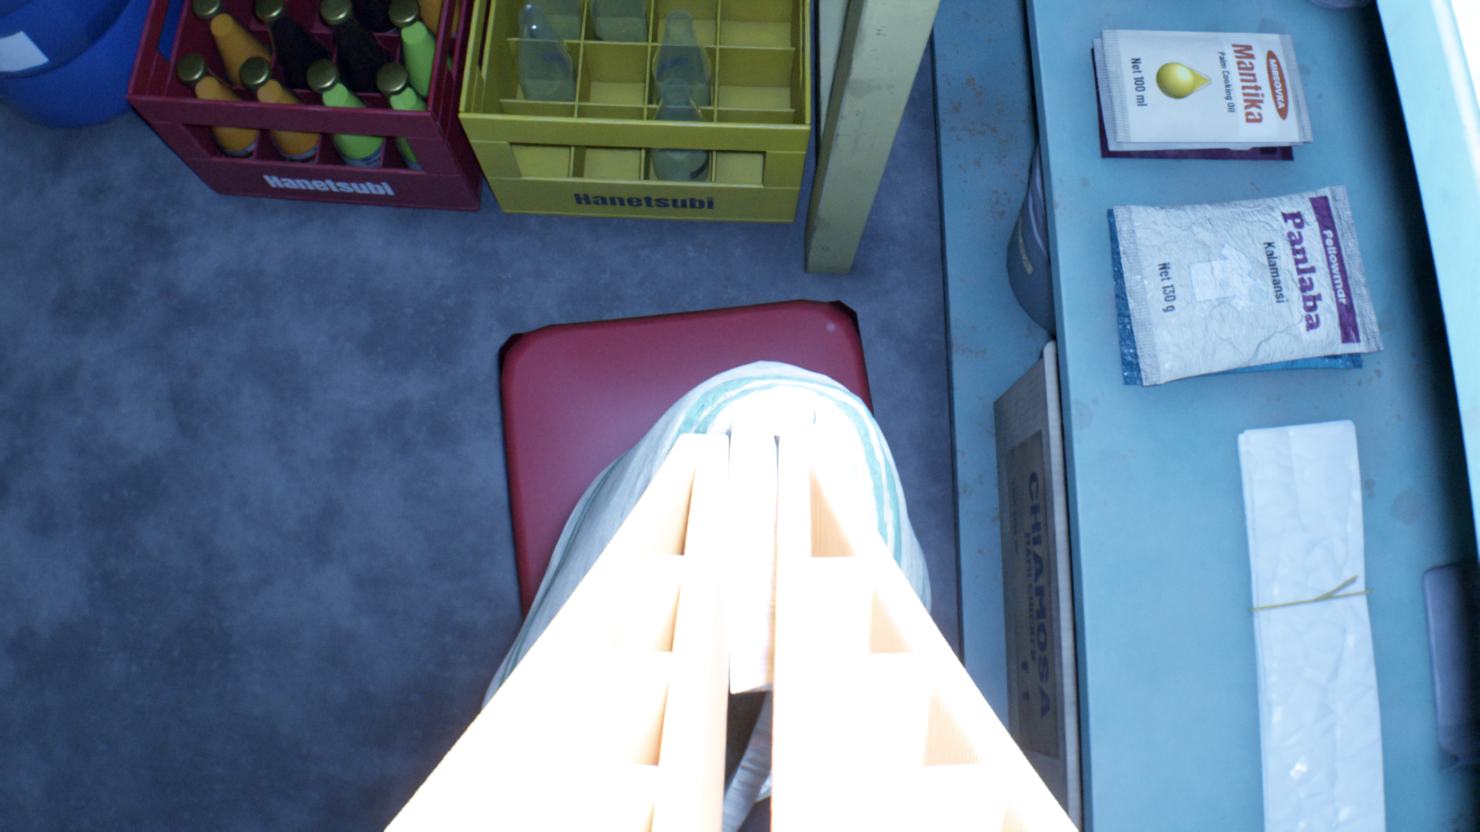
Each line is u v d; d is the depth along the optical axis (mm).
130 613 900
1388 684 589
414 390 1057
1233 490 648
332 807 843
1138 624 604
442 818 56
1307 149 766
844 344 881
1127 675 588
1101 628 602
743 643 91
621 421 836
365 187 1096
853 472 146
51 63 1004
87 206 1097
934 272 1175
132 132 1146
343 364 1060
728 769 219
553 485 804
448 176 1069
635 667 70
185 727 855
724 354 869
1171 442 660
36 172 1105
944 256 1092
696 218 1168
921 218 1203
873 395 1107
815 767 73
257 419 1019
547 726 69
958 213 1104
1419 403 682
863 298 1155
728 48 1168
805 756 63
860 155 900
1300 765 552
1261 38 769
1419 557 631
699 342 871
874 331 1139
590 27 1205
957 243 1089
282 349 1058
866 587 80
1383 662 596
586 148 1190
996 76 1180
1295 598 608
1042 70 777
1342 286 679
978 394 1019
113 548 929
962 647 912
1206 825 544
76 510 939
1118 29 798
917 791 61
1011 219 1106
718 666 79
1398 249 735
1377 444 667
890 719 71
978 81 1175
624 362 857
